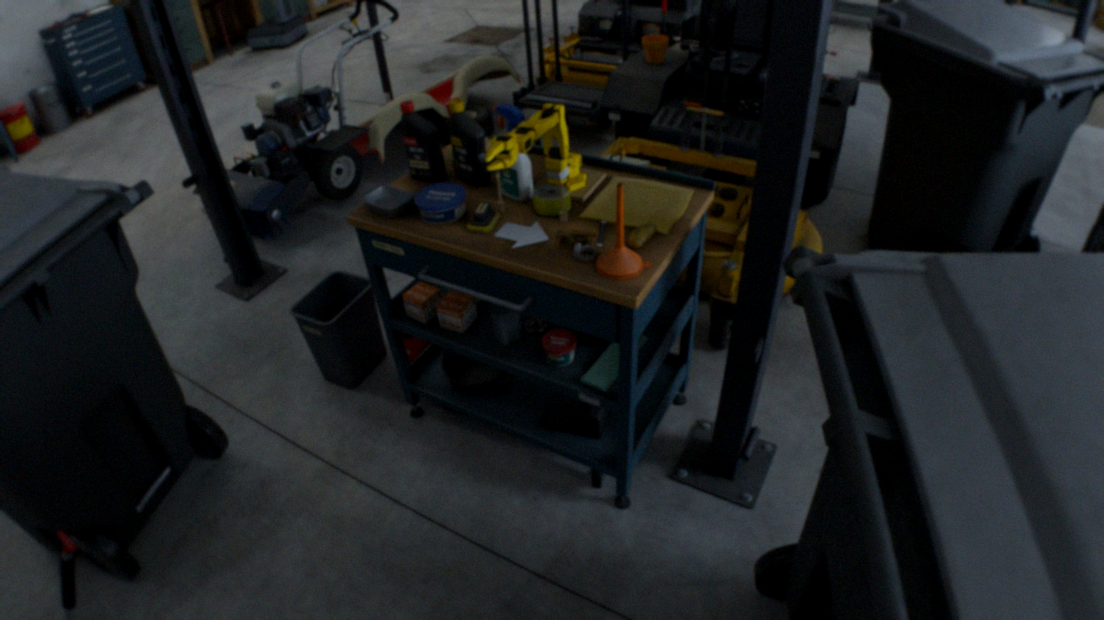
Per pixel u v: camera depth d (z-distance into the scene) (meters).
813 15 1.067
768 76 1.183
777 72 1.168
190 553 1.867
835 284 1.042
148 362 1.785
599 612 1.672
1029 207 2.365
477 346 1.856
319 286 2.349
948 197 2.322
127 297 1.672
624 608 1.675
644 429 1.945
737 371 1.685
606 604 1.689
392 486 2.050
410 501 2.000
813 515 1.263
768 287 1.477
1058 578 0.579
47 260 1.299
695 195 1.699
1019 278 0.917
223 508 2.004
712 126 2.928
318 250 3.207
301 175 3.288
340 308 2.481
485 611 1.696
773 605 1.636
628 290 1.397
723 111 2.890
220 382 2.487
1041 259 0.938
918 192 2.463
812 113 1.229
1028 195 2.350
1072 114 2.077
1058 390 0.738
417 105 3.794
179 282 3.088
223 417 2.333
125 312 1.672
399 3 7.737
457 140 1.756
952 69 2.034
